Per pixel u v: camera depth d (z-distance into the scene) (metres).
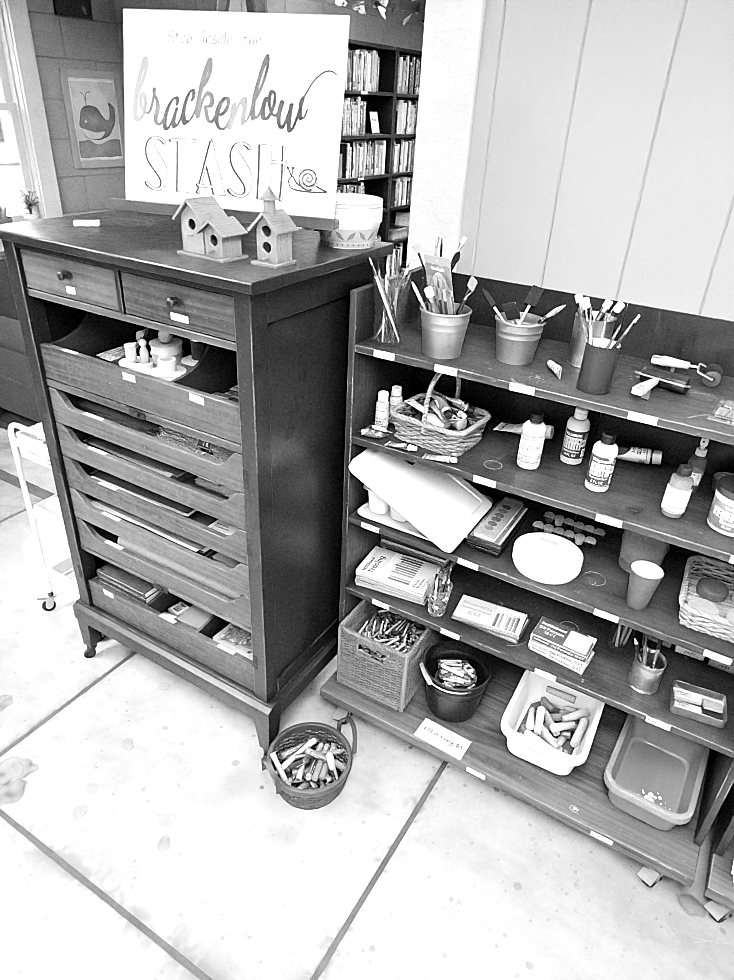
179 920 1.611
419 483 1.785
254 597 1.705
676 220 1.493
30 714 2.112
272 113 1.435
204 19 1.413
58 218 1.750
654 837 1.710
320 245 1.602
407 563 2.011
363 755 2.040
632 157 1.487
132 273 1.469
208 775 1.955
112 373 1.646
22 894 1.645
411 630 2.121
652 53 1.391
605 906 1.686
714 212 1.450
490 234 1.721
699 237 1.484
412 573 1.969
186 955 1.547
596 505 1.487
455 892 1.699
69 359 1.713
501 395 1.853
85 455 1.859
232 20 1.400
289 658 1.934
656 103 1.423
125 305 1.519
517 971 1.550
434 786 1.960
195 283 1.373
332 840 1.802
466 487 1.865
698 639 1.487
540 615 1.911
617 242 1.574
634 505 1.495
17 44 3.576
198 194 1.524
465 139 1.636
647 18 1.371
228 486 1.595
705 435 1.276
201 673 1.981
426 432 1.688
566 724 1.907
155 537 1.858
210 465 1.597
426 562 2.019
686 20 1.340
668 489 1.435
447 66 1.588
